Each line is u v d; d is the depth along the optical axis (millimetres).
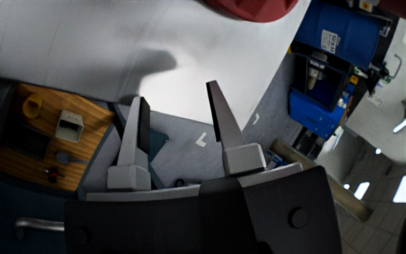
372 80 1372
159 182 412
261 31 124
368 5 533
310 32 1180
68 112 447
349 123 2563
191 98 117
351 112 2280
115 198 55
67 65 51
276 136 3630
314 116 2483
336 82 2094
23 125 312
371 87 1413
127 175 58
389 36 715
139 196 55
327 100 2167
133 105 79
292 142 6337
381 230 1223
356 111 2129
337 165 5674
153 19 67
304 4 144
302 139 6674
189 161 1675
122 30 60
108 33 57
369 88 1430
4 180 389
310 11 1052
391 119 1401
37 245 63
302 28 1219
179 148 1447
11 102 257
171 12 70
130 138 69
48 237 82
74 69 54
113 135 921
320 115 2290
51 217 105
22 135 330
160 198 55
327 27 999
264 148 3428
